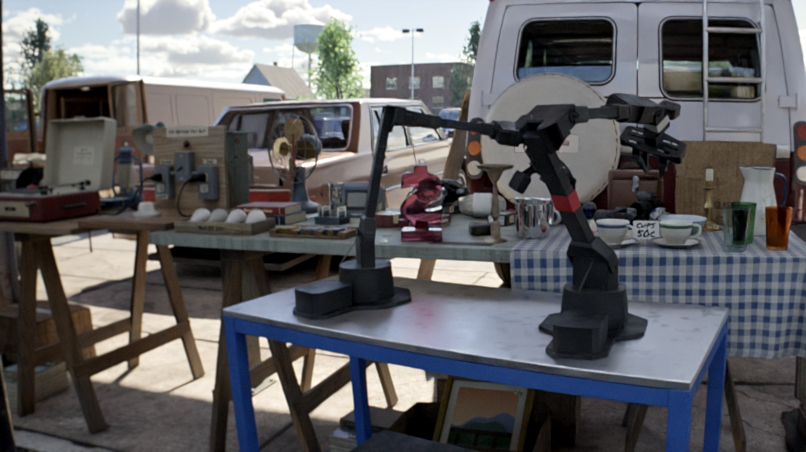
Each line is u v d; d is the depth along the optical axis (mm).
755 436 2244
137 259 2621
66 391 2398
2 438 922
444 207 2219
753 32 3350
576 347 1140
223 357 1913
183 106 8614
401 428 2032
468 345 1202
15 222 2026
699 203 2079
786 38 3459
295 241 1751
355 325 1306
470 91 3870
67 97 8224
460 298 1544
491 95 3691
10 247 3431
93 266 4851
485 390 2163
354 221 2138
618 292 1273
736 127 3515
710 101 3515
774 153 2049
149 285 4295
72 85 7631
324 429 2266
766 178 1857
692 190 2077
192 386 2566
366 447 1632
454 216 2278
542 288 1643
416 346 1199
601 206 3675
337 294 1386
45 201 2005
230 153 2450
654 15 3546
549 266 1637
